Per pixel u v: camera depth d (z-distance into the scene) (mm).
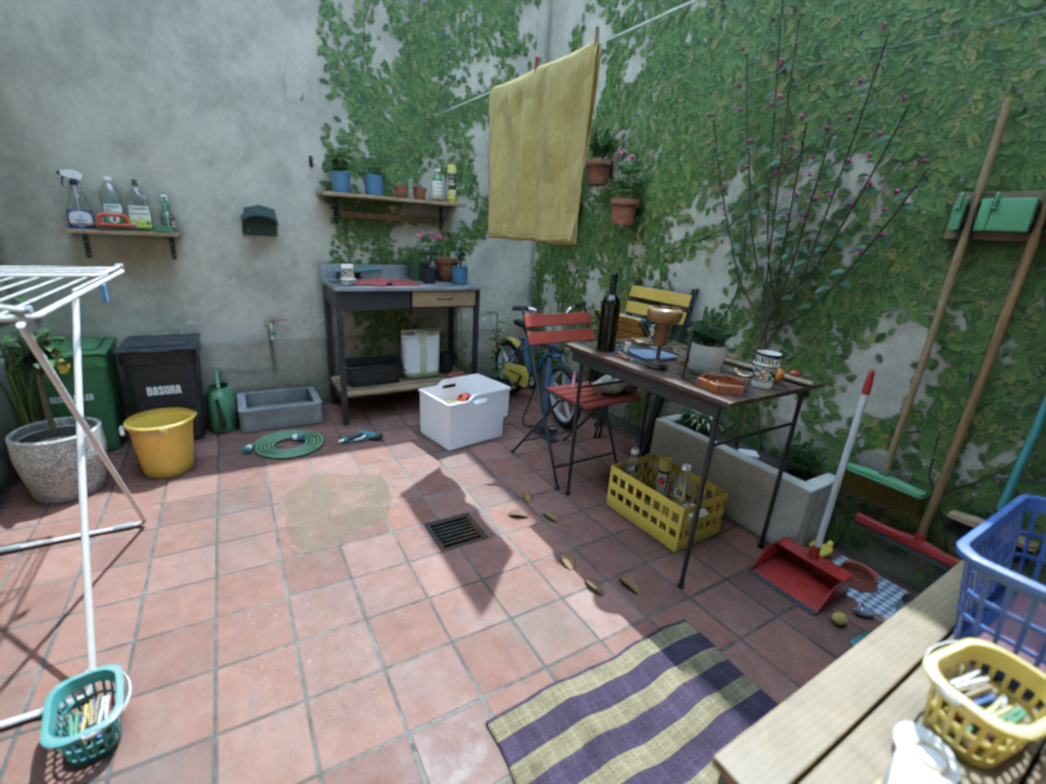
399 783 1012
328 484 2173
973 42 1403
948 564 1561
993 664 749
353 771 1029
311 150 2680
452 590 1580
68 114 2140
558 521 2004
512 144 2140
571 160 1819
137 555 1637
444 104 2963
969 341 1499
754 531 1992
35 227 2199
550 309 3517
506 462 2495
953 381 1546
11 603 1395
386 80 2758
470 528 1998
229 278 2668
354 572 1632
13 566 1541
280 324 2876
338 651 1323
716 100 2167
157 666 1237
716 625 1500
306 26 2491
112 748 1027
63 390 1132
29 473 1805
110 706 1062
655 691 1257
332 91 2638
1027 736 608
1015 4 1316
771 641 1449
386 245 3047
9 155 2083
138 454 2083
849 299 1789
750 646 1426
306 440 2561
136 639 1311
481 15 2914
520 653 1356
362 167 2841
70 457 1849
